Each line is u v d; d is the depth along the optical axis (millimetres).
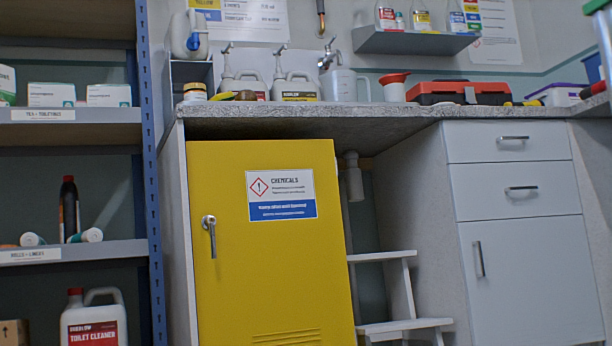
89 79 2334
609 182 2266
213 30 2531
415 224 2278
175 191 1868
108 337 1851
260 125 1956
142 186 2294
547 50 2992
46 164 2222
